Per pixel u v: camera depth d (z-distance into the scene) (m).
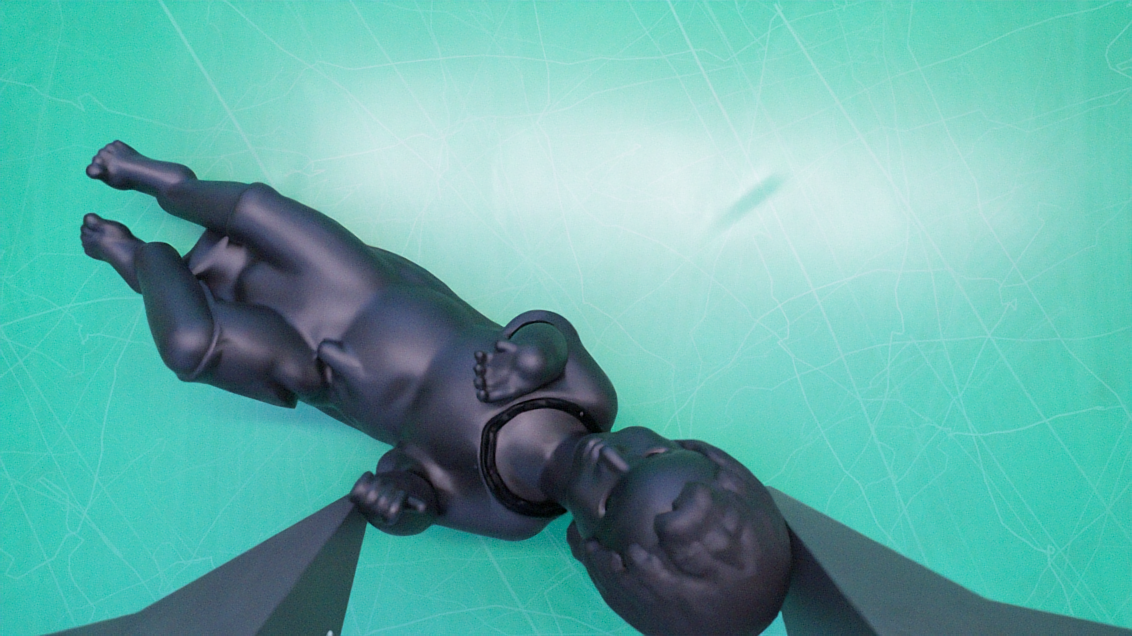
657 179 0.168
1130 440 0.168
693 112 0.169
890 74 0.169
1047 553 0.168
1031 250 0.168
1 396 0.167
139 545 0.167
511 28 0.169
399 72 0.168
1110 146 0.169
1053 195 0.169
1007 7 0.169
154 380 0.167
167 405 0.167
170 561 0.167
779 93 0.169
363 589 0.167
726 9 0.169
